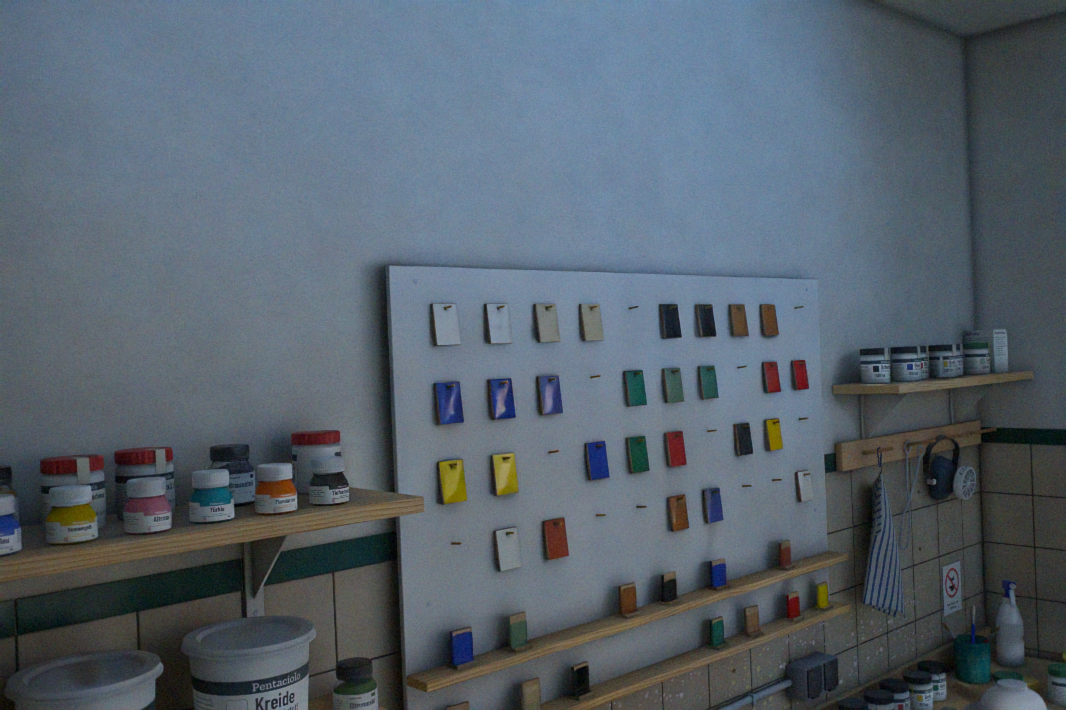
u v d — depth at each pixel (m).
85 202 1.355
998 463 3.089
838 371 2.598
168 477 1.315
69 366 1.337
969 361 2.871
